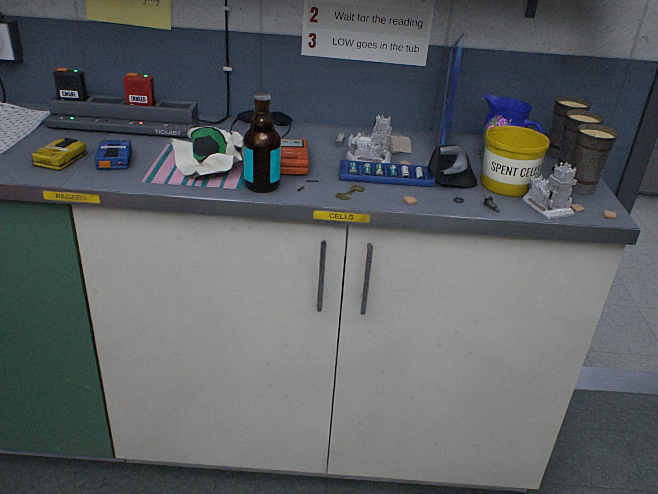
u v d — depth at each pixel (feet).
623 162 5.398
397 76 5.092
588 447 6.343
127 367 4.959
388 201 4.158
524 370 4.803
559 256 4.264
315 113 5.285
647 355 7.625
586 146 4.241
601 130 4.382
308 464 5.463
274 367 4.894
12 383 5.104
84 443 5.443
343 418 5.153
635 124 5.220
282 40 4.984
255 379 4.969
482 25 4.860
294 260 4.370
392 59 5.007
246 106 5.276
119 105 4.842
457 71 4.851
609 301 8.548
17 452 5.853
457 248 4.265
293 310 4.597
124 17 4.928
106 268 4.472
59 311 4.694
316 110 5.271
